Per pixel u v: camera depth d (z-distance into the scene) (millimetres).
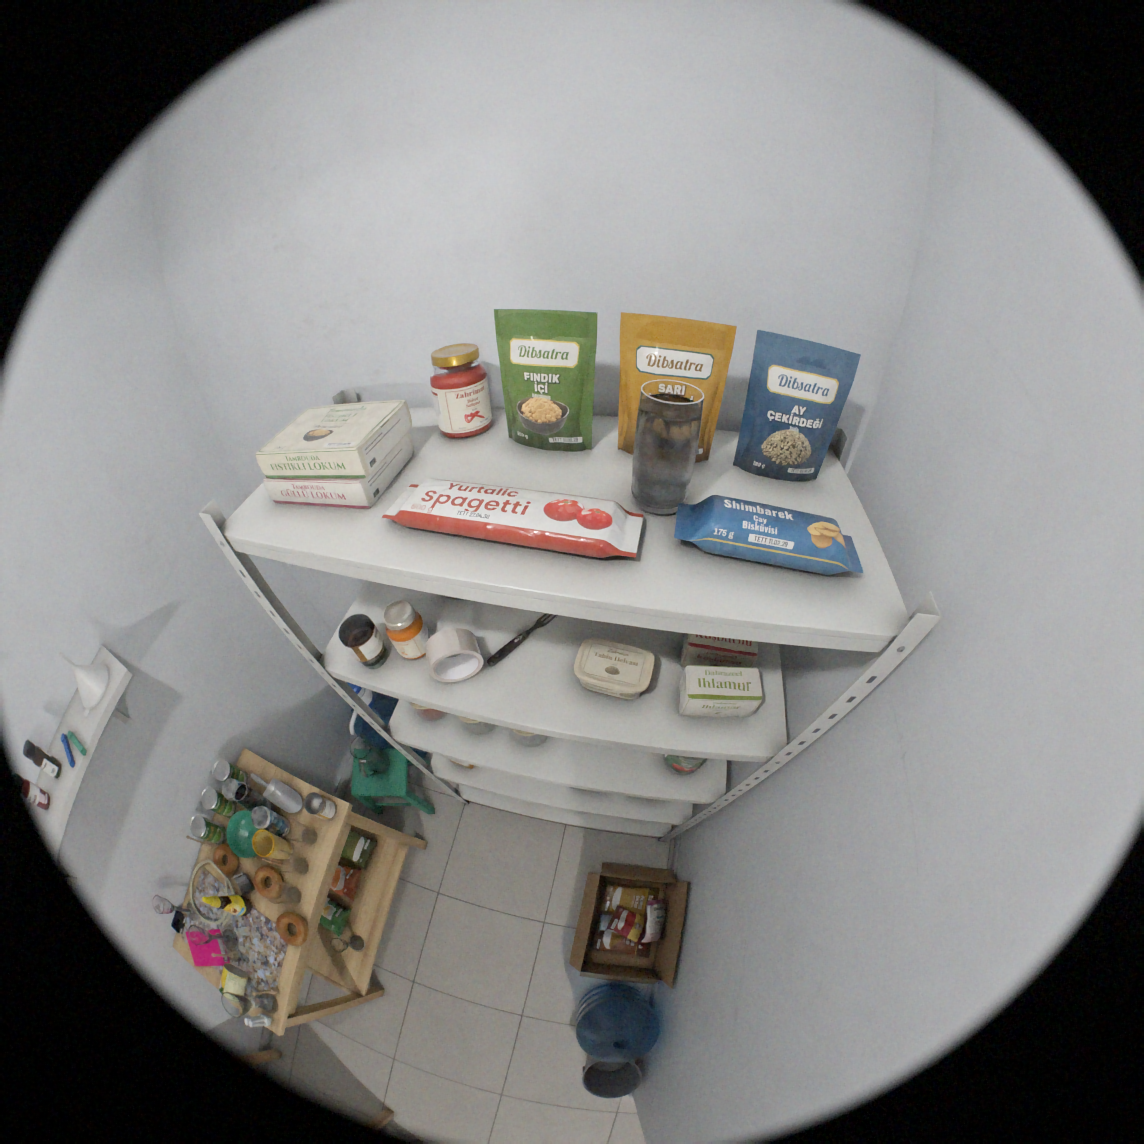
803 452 478
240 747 956
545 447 553
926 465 402
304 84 242
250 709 1023
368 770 1367
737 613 361
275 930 572
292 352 636
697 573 396
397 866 1179
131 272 377
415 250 491
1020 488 239
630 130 339
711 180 372
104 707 397
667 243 449
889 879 291
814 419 448
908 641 332
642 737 627
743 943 562
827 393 426
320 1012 517
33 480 281
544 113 330
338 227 458
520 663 724
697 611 363
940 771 287
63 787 239
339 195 415
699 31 205
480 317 567
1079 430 159
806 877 468
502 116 334
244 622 1013
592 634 772
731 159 344
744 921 606
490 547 419
